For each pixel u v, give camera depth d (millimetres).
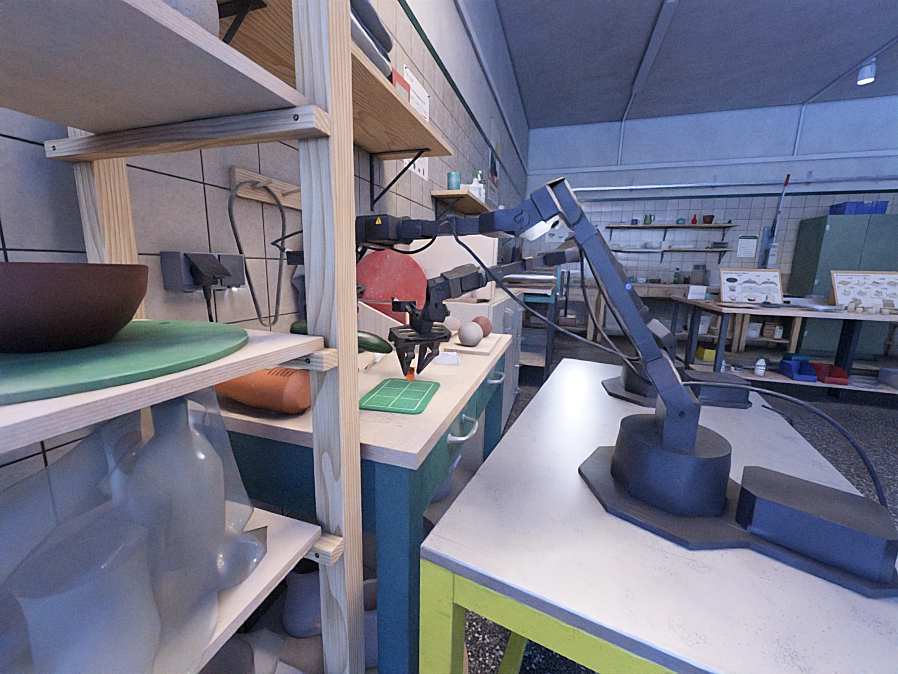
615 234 5636
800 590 330
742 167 5008
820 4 2974
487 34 2849
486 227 487
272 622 860
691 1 2974
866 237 4300
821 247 4451
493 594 342
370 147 1280
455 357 959
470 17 2394
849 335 3060
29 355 284
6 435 184
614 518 420
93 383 232
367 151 1330
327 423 454
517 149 4635
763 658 271
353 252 445
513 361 2397
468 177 2645
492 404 1389
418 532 593
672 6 2907
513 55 3789
